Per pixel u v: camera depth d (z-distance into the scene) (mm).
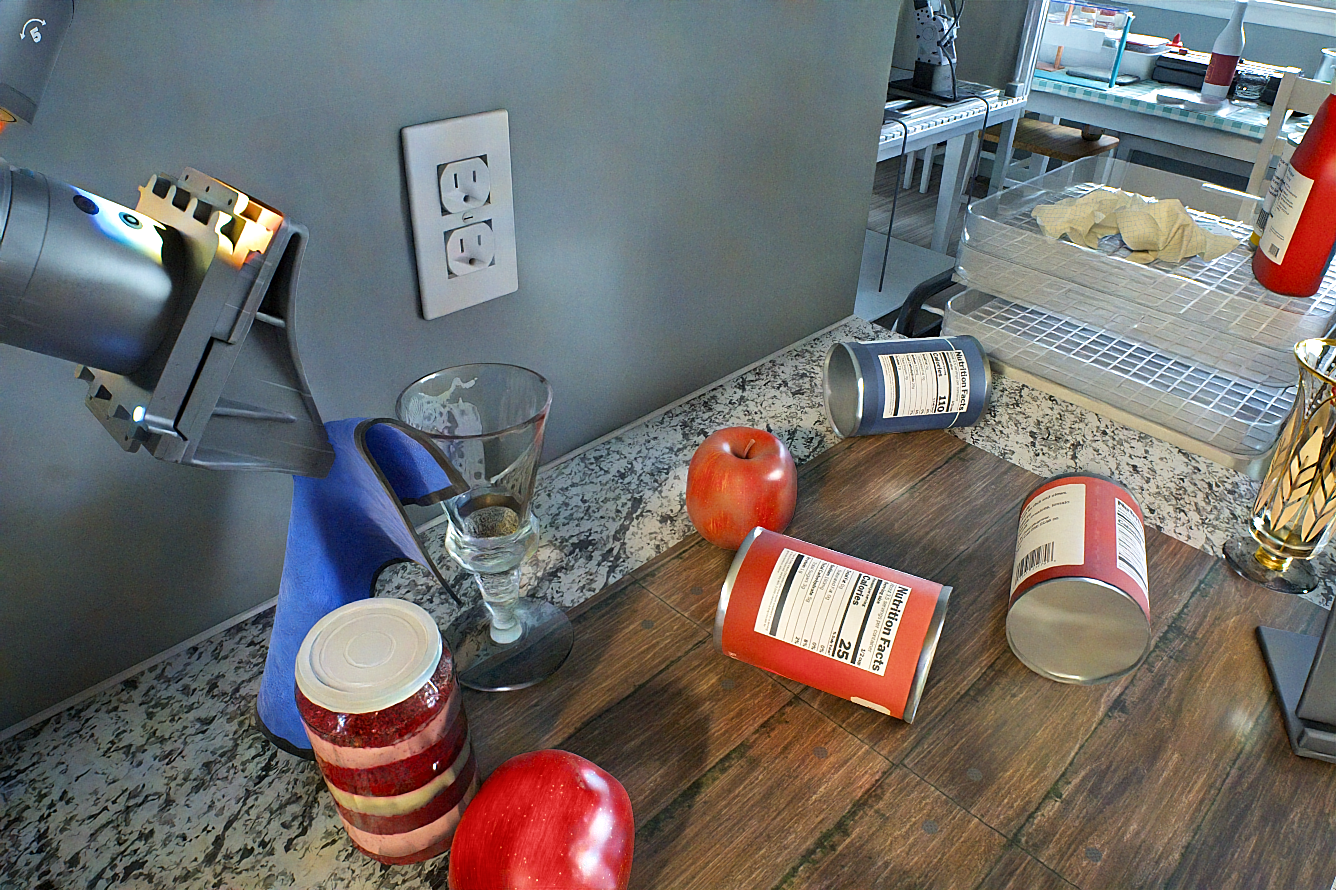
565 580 580
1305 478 552
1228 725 493
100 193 395
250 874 406
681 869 415
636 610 556
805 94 722
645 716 489
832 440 727
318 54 439
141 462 460
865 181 837
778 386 797
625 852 369
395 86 475
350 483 422
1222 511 664
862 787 455
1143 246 850
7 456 412
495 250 561
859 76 763
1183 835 435
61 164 379
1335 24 3256
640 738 476
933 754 473
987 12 2577
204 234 306
